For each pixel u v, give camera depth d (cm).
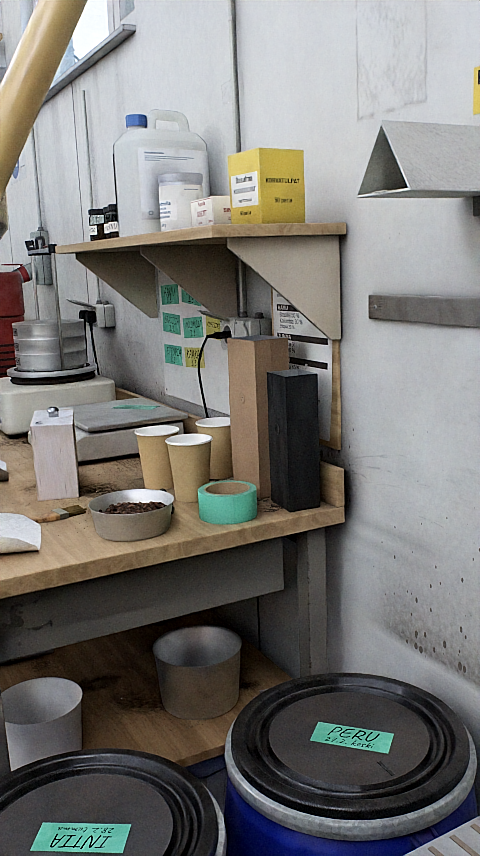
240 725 119.2
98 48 220.4
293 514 140.4
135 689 162.7
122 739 145.5
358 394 139.1
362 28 124.5
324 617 148.8
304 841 102.6
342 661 156.0
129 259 209.4
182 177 157.2
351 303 137.3
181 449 146.7
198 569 138.6
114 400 223.8
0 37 316.6
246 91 158.9
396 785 104.8
